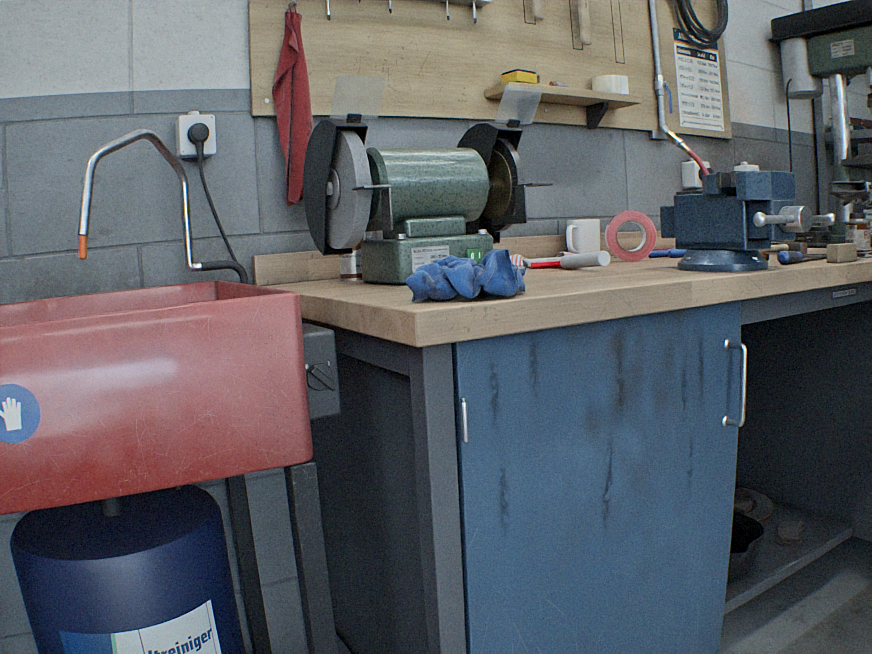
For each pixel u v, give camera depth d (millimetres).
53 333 724
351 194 1069
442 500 853
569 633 983
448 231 1190
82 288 1223
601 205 1803
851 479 1650
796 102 2219
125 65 1212
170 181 1283
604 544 994
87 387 748
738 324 1095
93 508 1055
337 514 1301
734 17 2022
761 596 1674
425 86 1504
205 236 1329
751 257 1104
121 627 889
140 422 782
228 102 1319
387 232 1214
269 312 847
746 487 1979
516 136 1242
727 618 1597
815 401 1739
